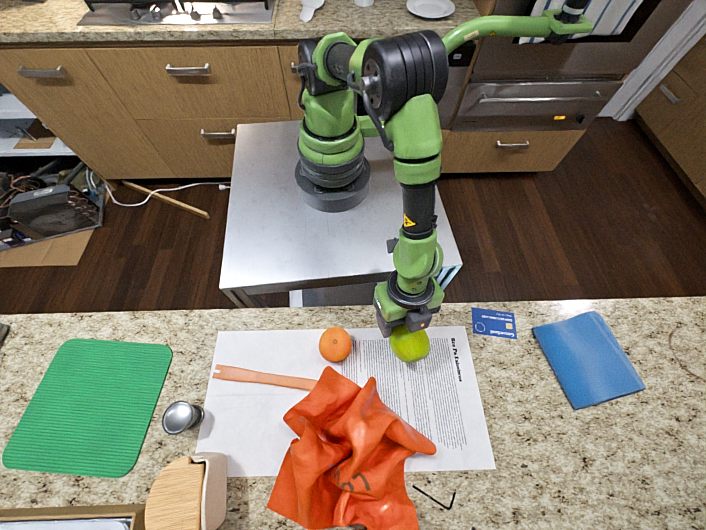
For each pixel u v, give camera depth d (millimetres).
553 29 444
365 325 579
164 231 1779
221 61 1254
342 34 398
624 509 444
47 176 1955
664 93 1958
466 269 1660
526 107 1483
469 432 492
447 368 541
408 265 364
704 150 1778
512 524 436
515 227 1800
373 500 407
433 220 355
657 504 447
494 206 1878
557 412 507
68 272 1644
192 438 487
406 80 248
